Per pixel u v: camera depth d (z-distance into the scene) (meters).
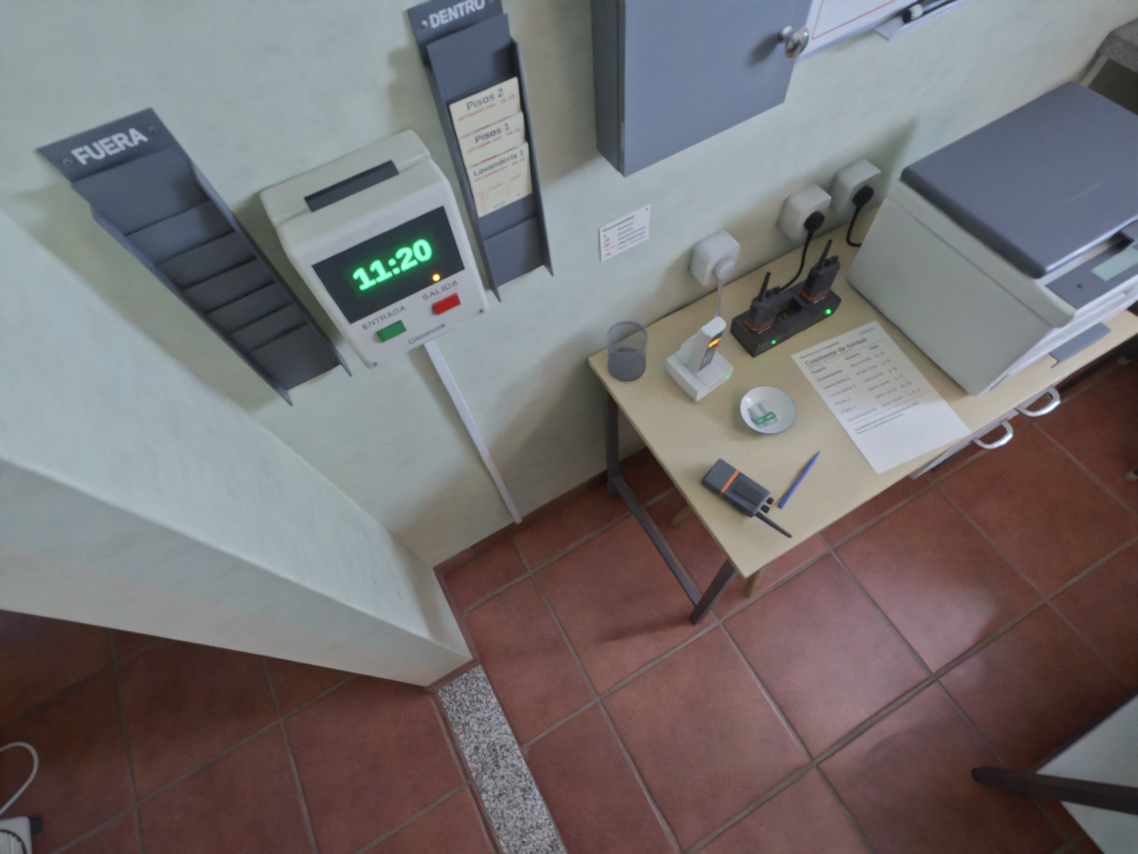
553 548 1.789
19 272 0.503
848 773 1.463
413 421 1.084
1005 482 1.766
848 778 1.458
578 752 1.533
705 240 1.095
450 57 0.586
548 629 1.681
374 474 1.157
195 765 1.596
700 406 1.129
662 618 1.669
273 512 0.761
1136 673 1.514
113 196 0.533
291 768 1.574
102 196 0.529
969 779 1.439
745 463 1.068
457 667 1.566
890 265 1.099
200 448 0.653
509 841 1.456
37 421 0.426
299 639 0.867
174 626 0.656
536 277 0.946
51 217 0.542
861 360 1.145
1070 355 1.039
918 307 1.088
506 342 1.041
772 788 1.462
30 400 0.431
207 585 0.624
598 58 0.678
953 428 1.064
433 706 1.614
